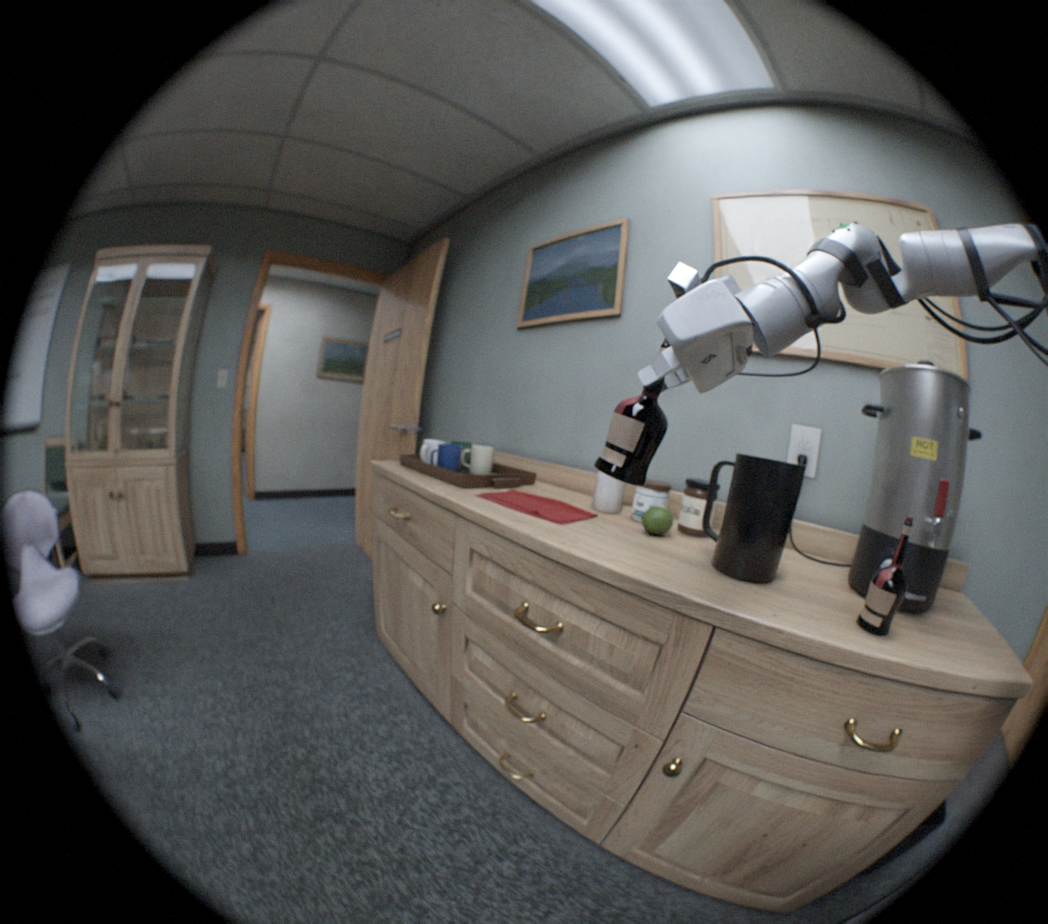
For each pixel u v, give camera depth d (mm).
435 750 854
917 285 153
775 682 336
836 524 641
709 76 493
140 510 908
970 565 343
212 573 1380
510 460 1354
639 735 472
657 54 456
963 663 145
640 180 939
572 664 573
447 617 859
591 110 844
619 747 506
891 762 172
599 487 878
